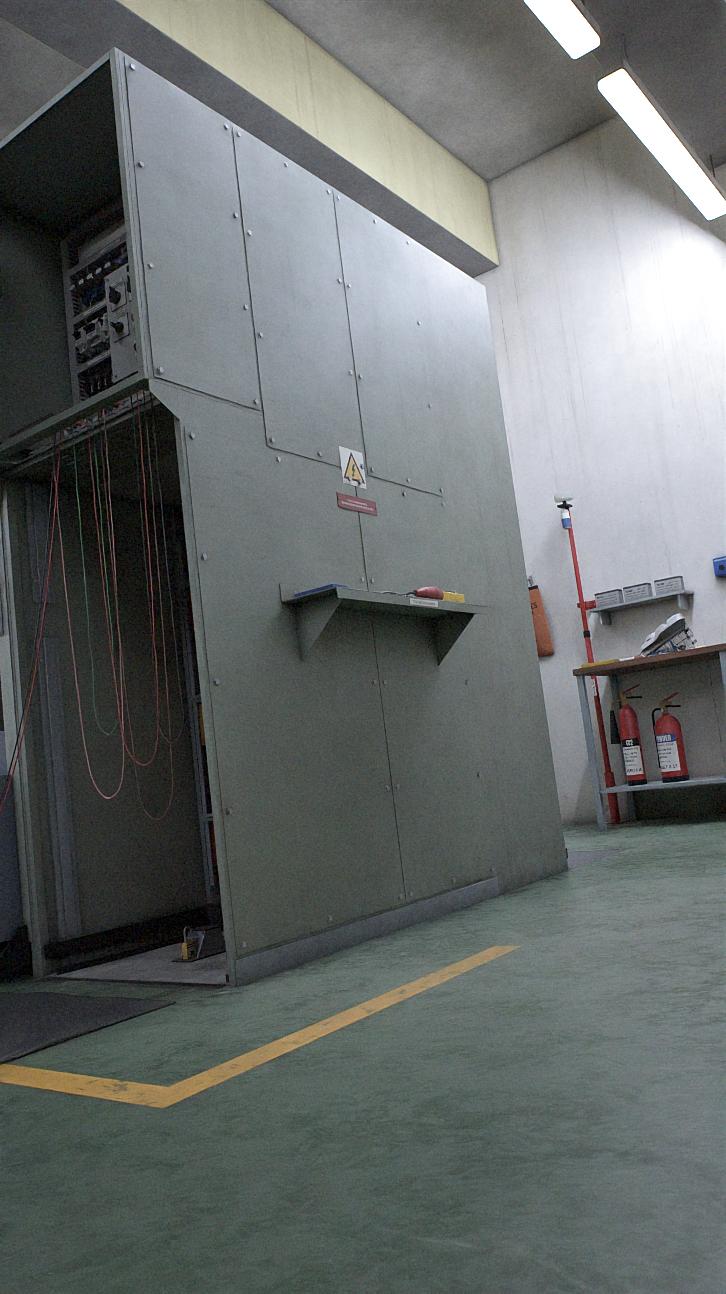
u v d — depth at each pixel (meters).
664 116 4.506
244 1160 1.227
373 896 2.787
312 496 2.882
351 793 2.788
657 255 5.764
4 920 2.778
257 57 4.613
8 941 2.925
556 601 6.091
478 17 5.015
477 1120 1.268
